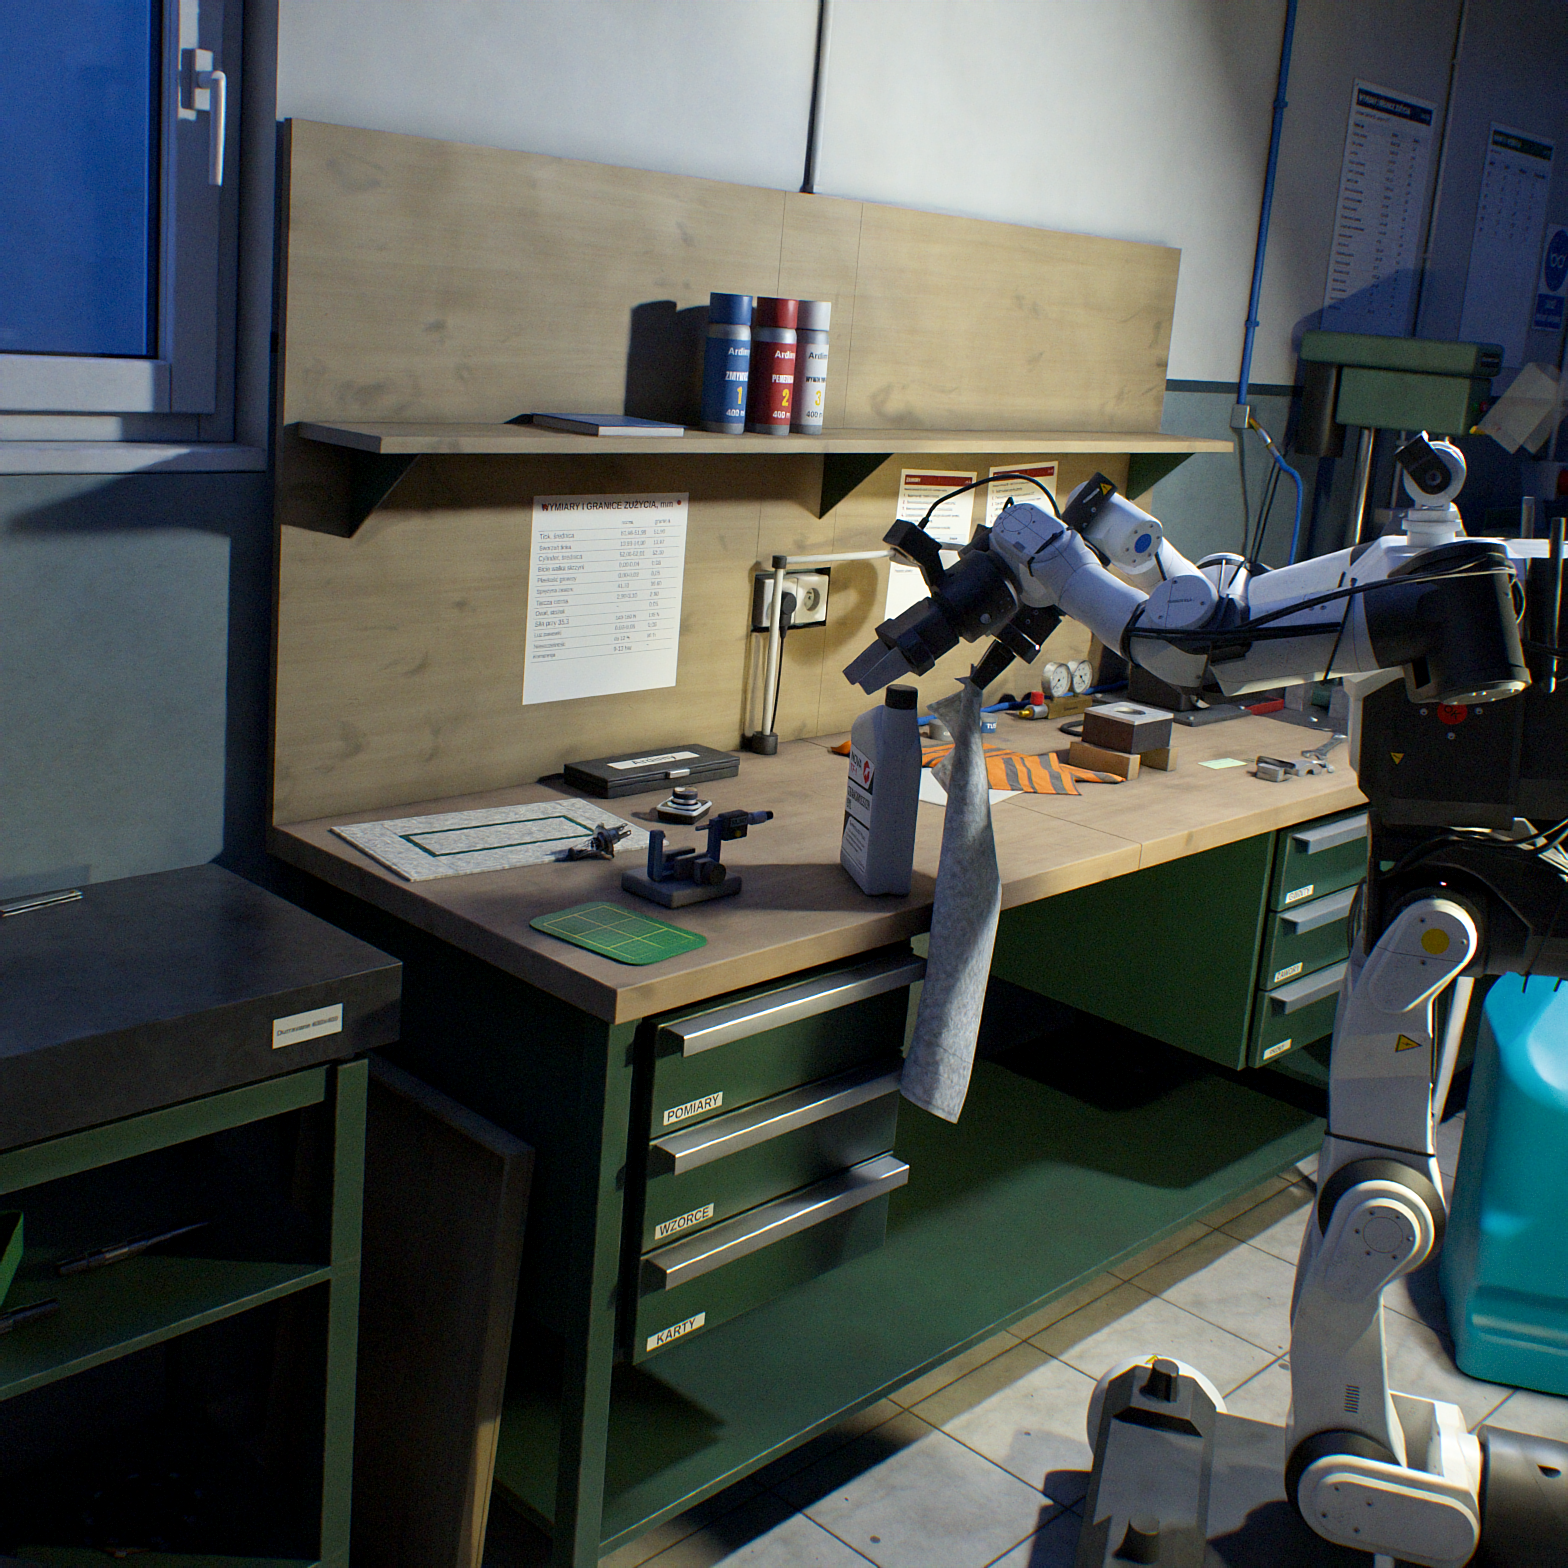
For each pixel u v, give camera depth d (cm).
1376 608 184.4
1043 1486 261.8
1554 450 521.6
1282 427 412.3
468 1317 217.3
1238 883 305.0
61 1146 173.3
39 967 184.8
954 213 316.5
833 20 286.6
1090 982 327.7
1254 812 286.1
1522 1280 293.0
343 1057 195.2
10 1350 178.4
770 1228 215.6
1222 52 365.9
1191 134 363.7
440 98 238.3
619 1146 200.9
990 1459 266.9
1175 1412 245.2
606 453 265.7
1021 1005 381.1
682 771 271.3
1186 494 388.6
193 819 232.8
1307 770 313.0
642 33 260.0
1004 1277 282.6
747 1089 212.9
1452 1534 213.6
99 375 218.3
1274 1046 311.2
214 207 224.6
